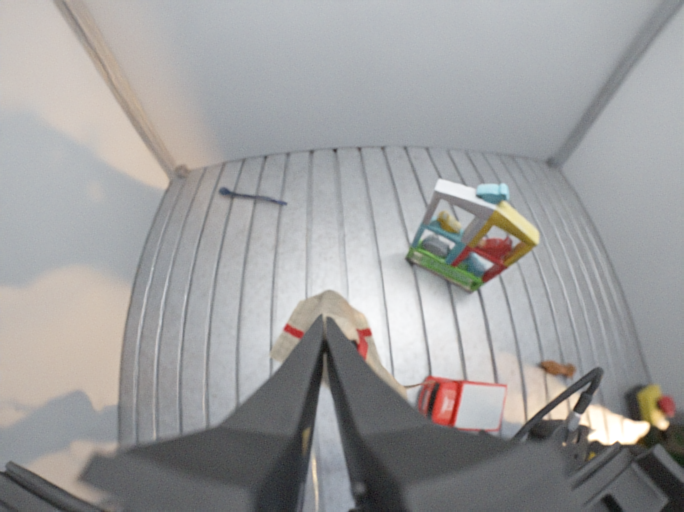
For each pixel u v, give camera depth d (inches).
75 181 8.84
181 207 18.90
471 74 14.06
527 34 9.54
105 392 9.33
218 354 12.84
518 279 14.67
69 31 5.08
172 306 14.32
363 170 20.69
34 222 6.00
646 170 9.31
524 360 11.77
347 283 15.13
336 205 18.17
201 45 10.72
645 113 7.98
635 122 9.17
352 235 16.82
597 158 14.86
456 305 14.09
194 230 17.52
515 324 13.08
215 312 14.20
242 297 15.21
